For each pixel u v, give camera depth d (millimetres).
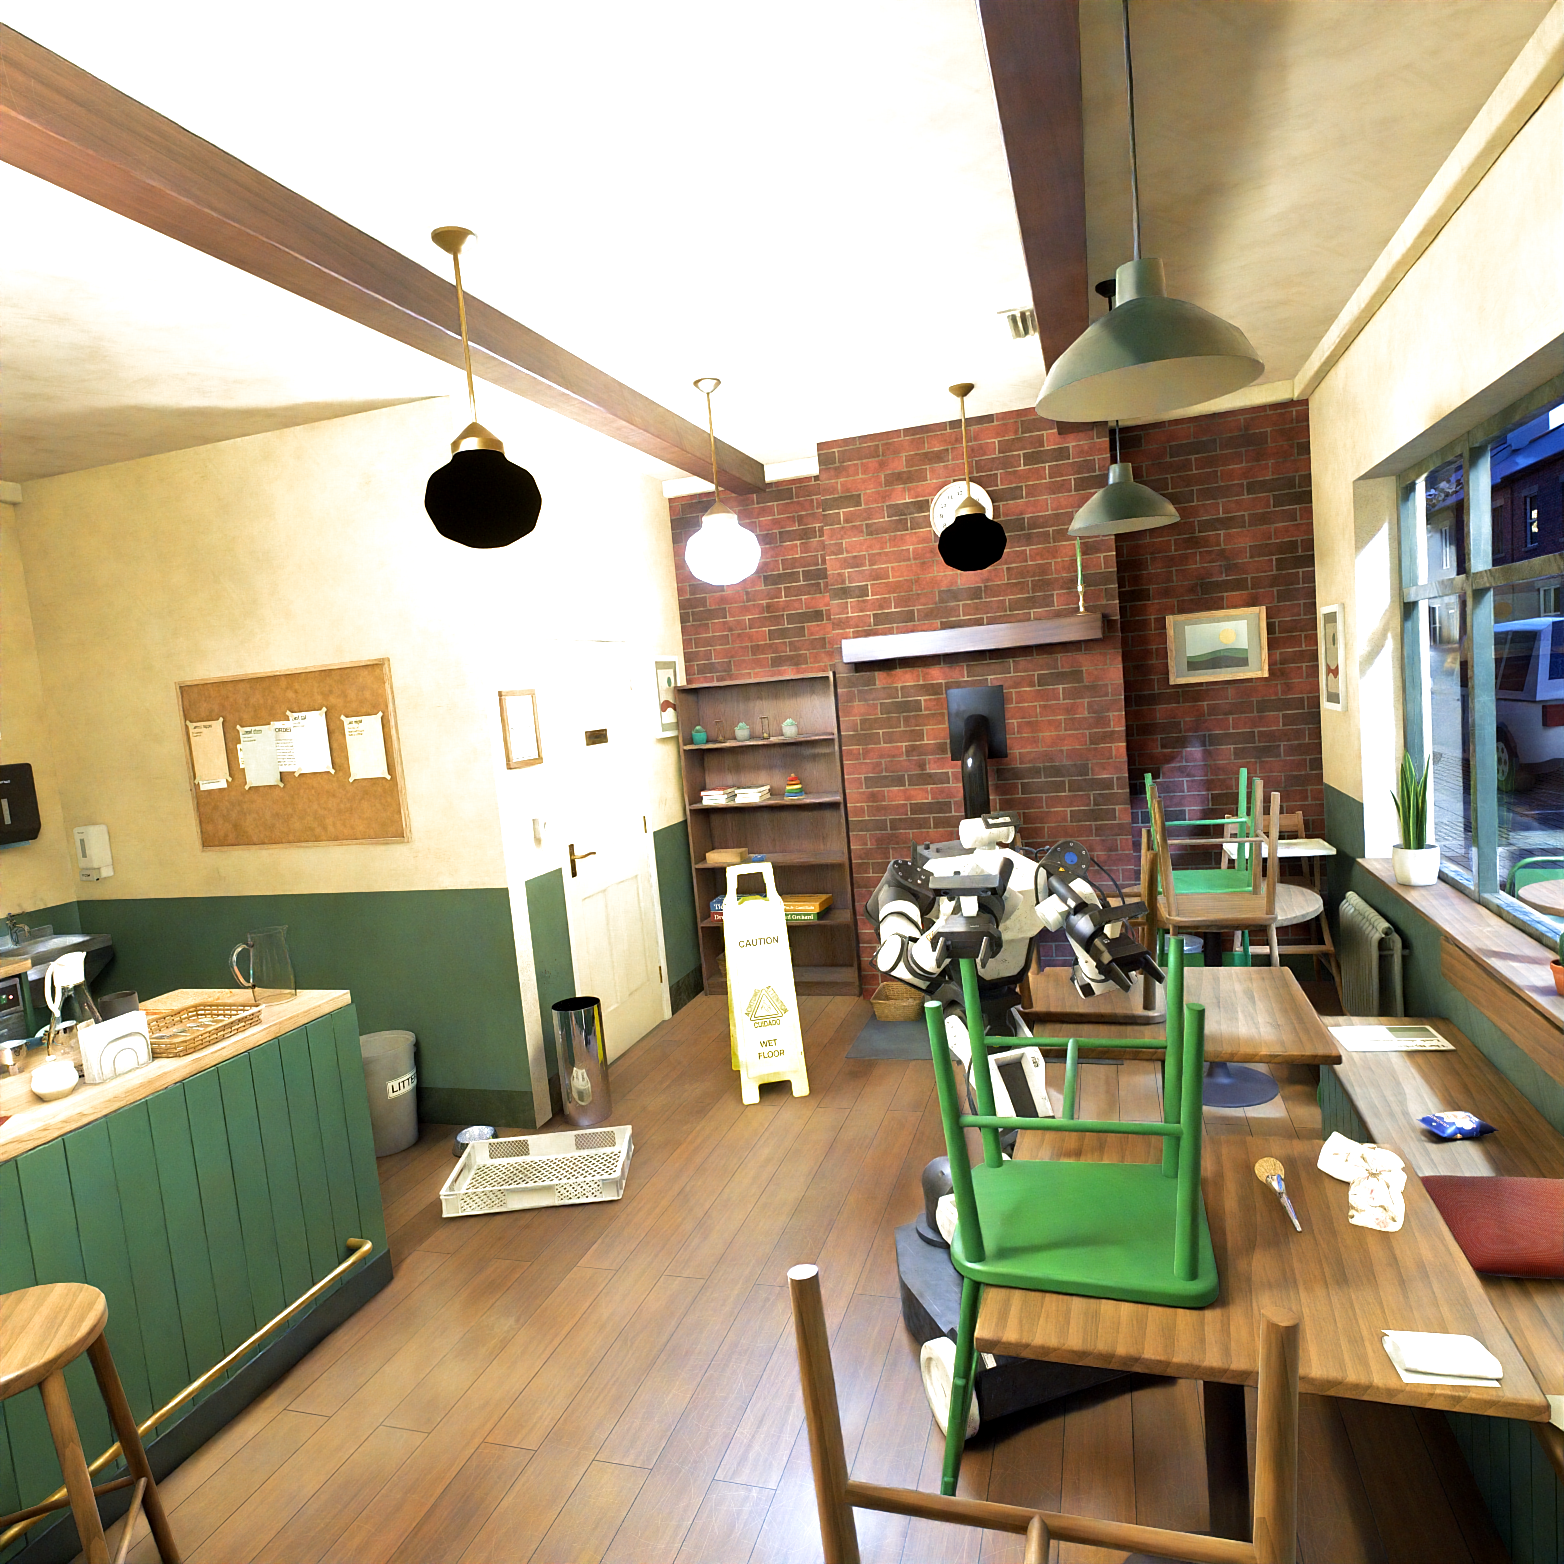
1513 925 3086
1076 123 2025
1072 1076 1669
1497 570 3048
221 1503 2255
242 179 2152
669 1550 2023
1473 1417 2000
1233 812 5072
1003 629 4803
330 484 4045
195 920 4528
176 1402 2292
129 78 1859
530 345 3237
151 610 4392
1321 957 4820
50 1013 4586
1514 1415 1245
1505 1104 2623
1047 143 2093
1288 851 4454
